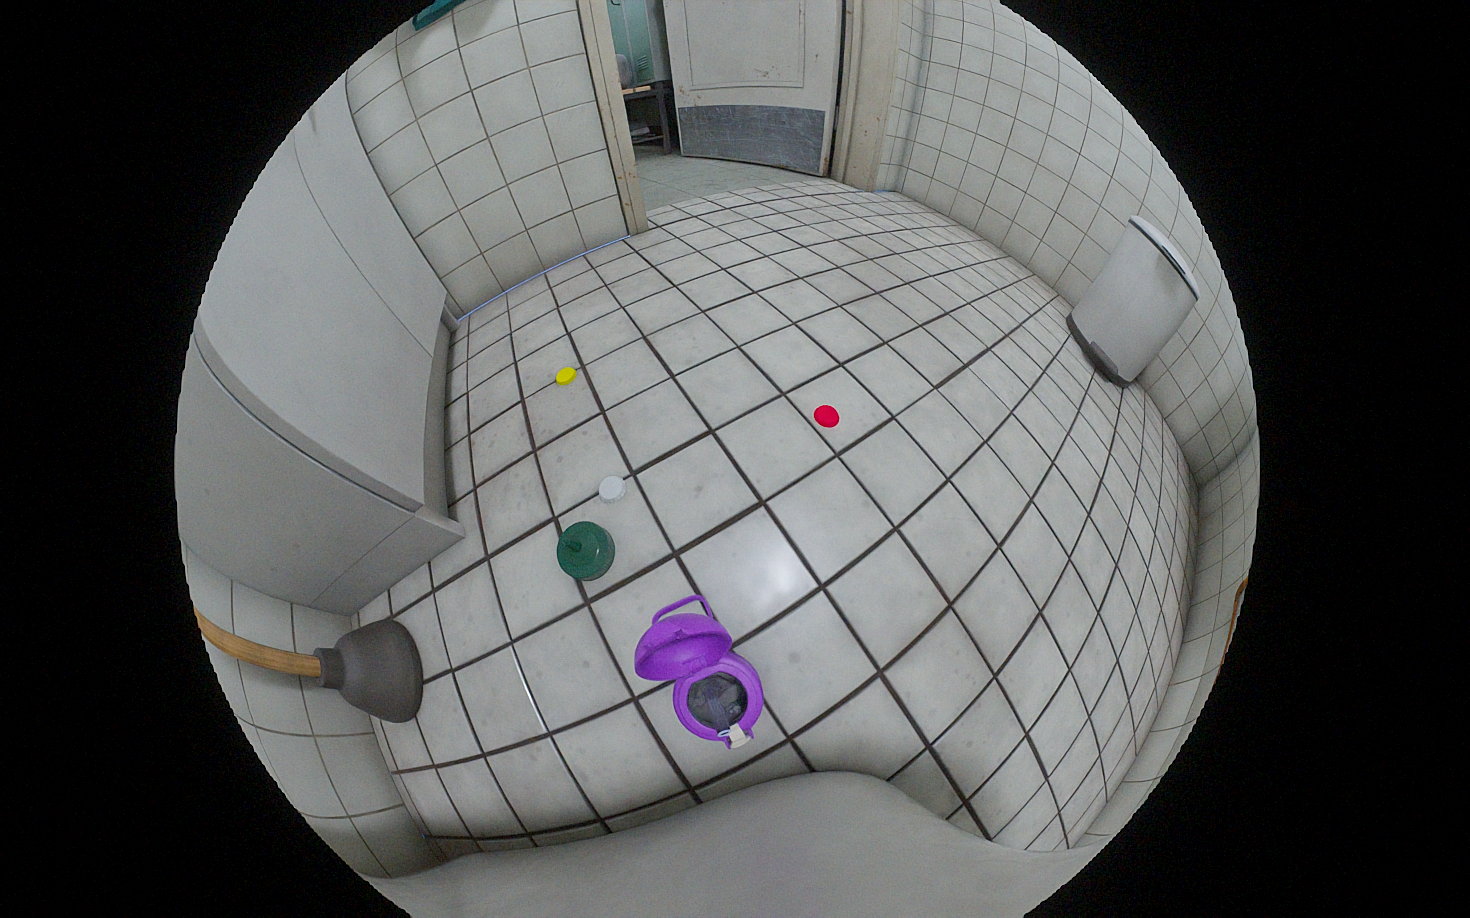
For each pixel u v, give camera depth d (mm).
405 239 299
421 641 240
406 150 200
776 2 281
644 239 592
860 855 71
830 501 299
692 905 57
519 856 116
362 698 144
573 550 258
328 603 199
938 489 298
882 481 304
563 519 305
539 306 498
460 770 174
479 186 348
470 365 441
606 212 538
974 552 260
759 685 204
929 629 235
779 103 658
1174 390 252
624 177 482
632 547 289
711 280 484
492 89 206
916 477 303
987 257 571
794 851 88
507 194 393
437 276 427
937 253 551
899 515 286
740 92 684
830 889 52
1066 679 174
